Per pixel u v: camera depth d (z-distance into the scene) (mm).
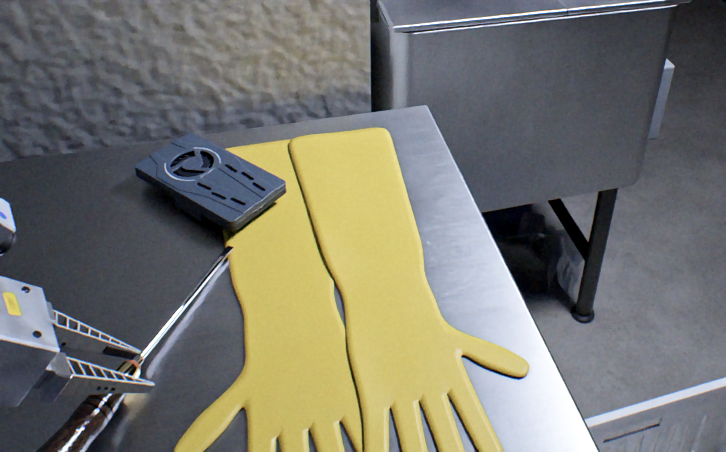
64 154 844
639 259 1966
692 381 1653
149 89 873
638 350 1716
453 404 601
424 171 852
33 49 807
